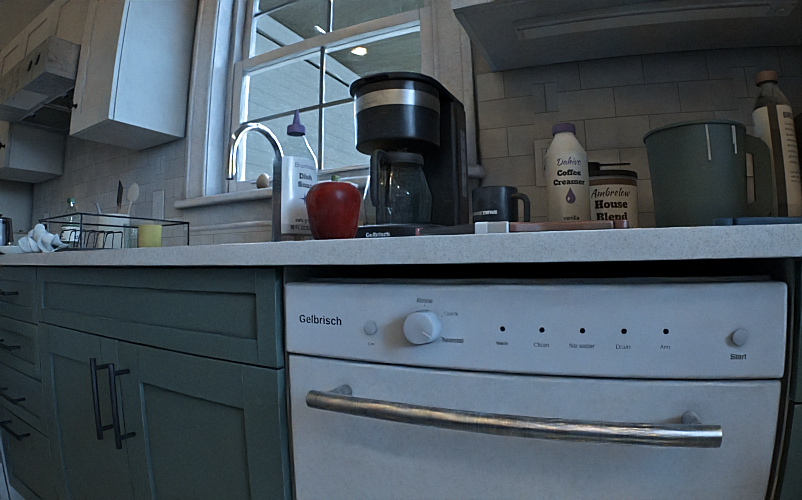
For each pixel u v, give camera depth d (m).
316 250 0.538
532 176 1.045
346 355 0.561
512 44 0.935
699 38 0.818
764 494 0.347
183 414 0.709
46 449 0.972
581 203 0.726
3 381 1.134
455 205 0.943
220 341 0.656
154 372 0.733
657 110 0.916
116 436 0.727
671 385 0.400
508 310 0.475
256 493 0.624
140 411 0.755
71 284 0.894
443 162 0.955
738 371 0.367
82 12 1.483
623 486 0.414
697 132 0.502
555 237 0.418
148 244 1.327
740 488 0.359
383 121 0.832
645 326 0.411
